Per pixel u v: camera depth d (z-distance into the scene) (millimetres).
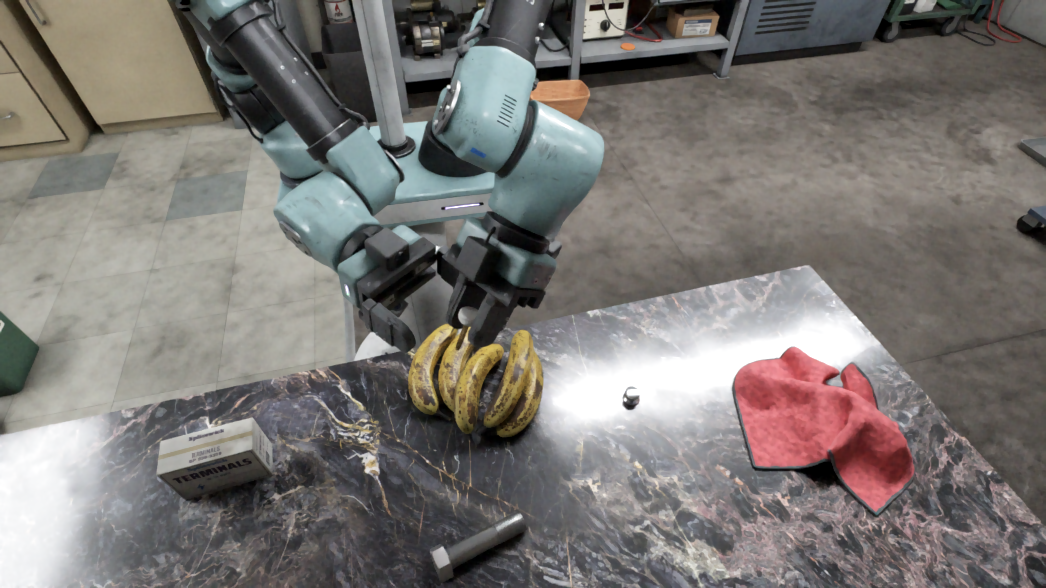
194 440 712
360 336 1882
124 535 706
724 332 952
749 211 2386
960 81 3266
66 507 729
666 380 882
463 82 458
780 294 1016
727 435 817
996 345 1899
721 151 2707
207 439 713
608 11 2948
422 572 682
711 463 786
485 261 496
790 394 833
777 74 3291
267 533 711
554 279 2084
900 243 2257
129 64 2516
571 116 2843
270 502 738
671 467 781
